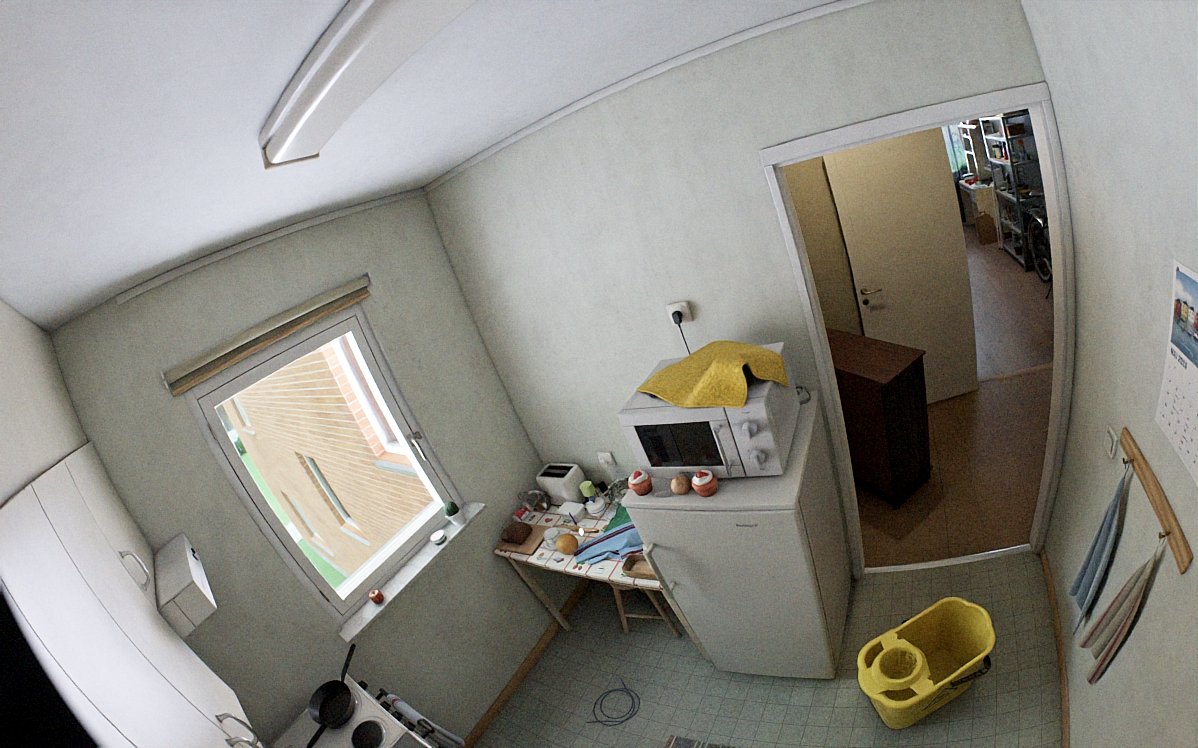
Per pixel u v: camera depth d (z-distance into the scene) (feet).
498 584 6.212
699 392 4.065
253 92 1.541
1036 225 13.365
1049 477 4.452
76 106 0.505
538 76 3.704
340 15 1.413
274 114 1.840
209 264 3.478
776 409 4.044
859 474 8.111
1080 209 3.276
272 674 2.493
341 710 2.636
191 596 1.508
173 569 1.677
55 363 1.278
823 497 4.716
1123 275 2.592
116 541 1.116
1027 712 2.525
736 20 3.836
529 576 6.507
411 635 4.520
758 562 3.994
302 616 3.296
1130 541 2.151
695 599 4.609
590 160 5.483
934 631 4.087
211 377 3.355
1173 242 1.751
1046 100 3.285
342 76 1.619
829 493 5.075
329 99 1.760
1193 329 1.568
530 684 5.654
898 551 6.367
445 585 5.364
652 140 5.108
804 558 3.766
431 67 2.529
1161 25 1.207
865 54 3.942
